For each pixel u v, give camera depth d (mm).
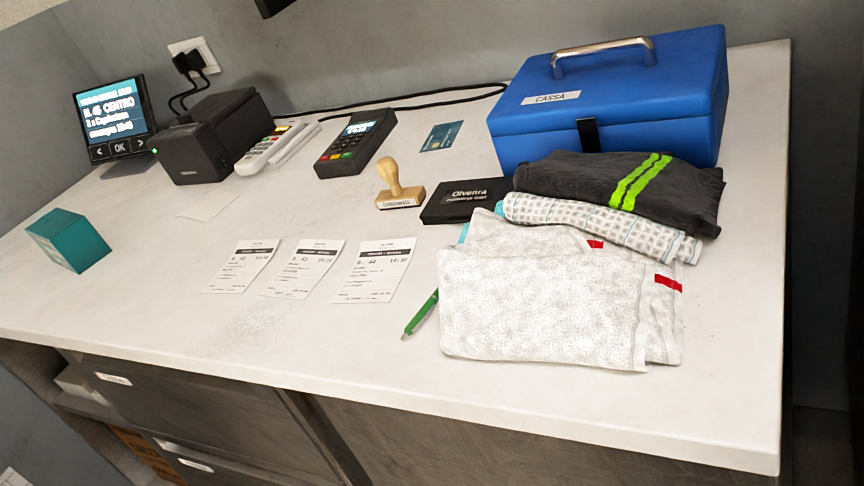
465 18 1008
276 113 1343
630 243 539
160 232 1036
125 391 968
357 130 1009
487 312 524
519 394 500
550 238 553
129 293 893
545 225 574
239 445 904
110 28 1390
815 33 811
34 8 1400
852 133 872
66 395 1391
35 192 1402
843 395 1190
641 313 478
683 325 498
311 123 1145
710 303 507
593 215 552
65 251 987
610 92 672
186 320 776
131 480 1556
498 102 754
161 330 778
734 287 511
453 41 1045
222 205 1030
